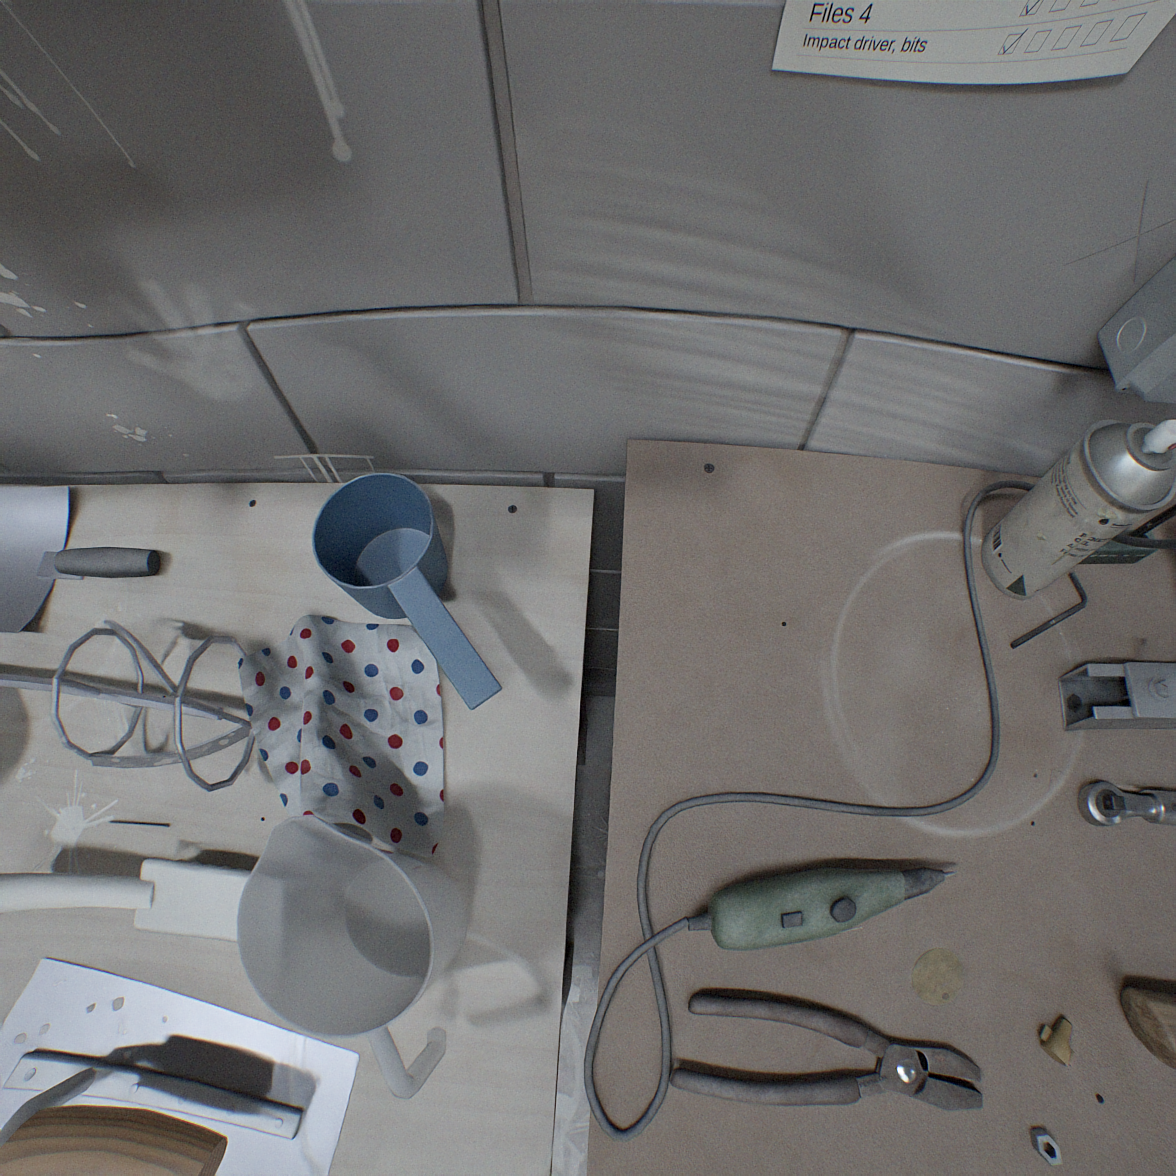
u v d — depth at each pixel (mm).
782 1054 366
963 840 414
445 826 505
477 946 469
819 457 529
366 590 491
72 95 274
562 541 593
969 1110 350
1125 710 403
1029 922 389
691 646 473
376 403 511
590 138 293
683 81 259
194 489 623
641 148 297
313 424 538
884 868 411
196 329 429
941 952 385
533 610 570
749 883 389
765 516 509
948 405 462
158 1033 436
